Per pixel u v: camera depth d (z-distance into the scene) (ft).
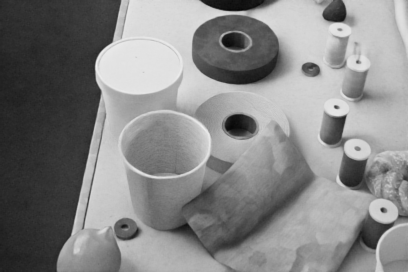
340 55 3.280
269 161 2.687
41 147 6.184
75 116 6.469
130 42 2.896
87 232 2.375
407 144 2.997
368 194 2.706
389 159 2.817
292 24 3.552
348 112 3.120
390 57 3.400
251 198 2.606
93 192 2.746
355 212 2.625
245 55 3.240
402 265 2.535
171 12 3.580
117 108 2.776
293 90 3.206
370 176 2.796
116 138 2.934
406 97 3.204
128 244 2.583
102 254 2.327
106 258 2.330
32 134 6.289
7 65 6.923
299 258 2.509
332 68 3.325
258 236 2.615
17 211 5.688
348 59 3.091
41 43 7.180
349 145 2.727
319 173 2.862
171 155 2.743
